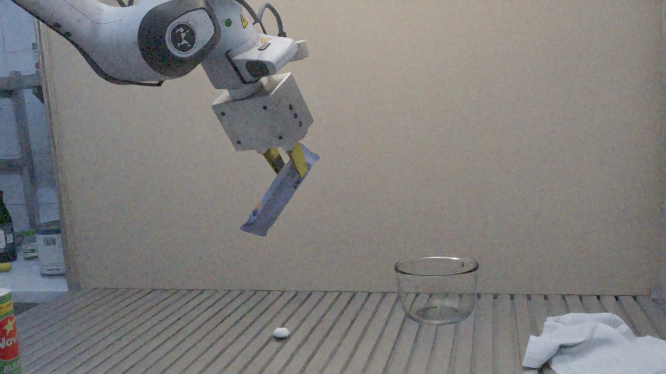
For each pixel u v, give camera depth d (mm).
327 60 1366
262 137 893
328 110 1382
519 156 1294
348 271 1426
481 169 1318
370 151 1372
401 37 1319
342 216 1411
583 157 1263
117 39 758
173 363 1108
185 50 748
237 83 836
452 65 1301
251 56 811
